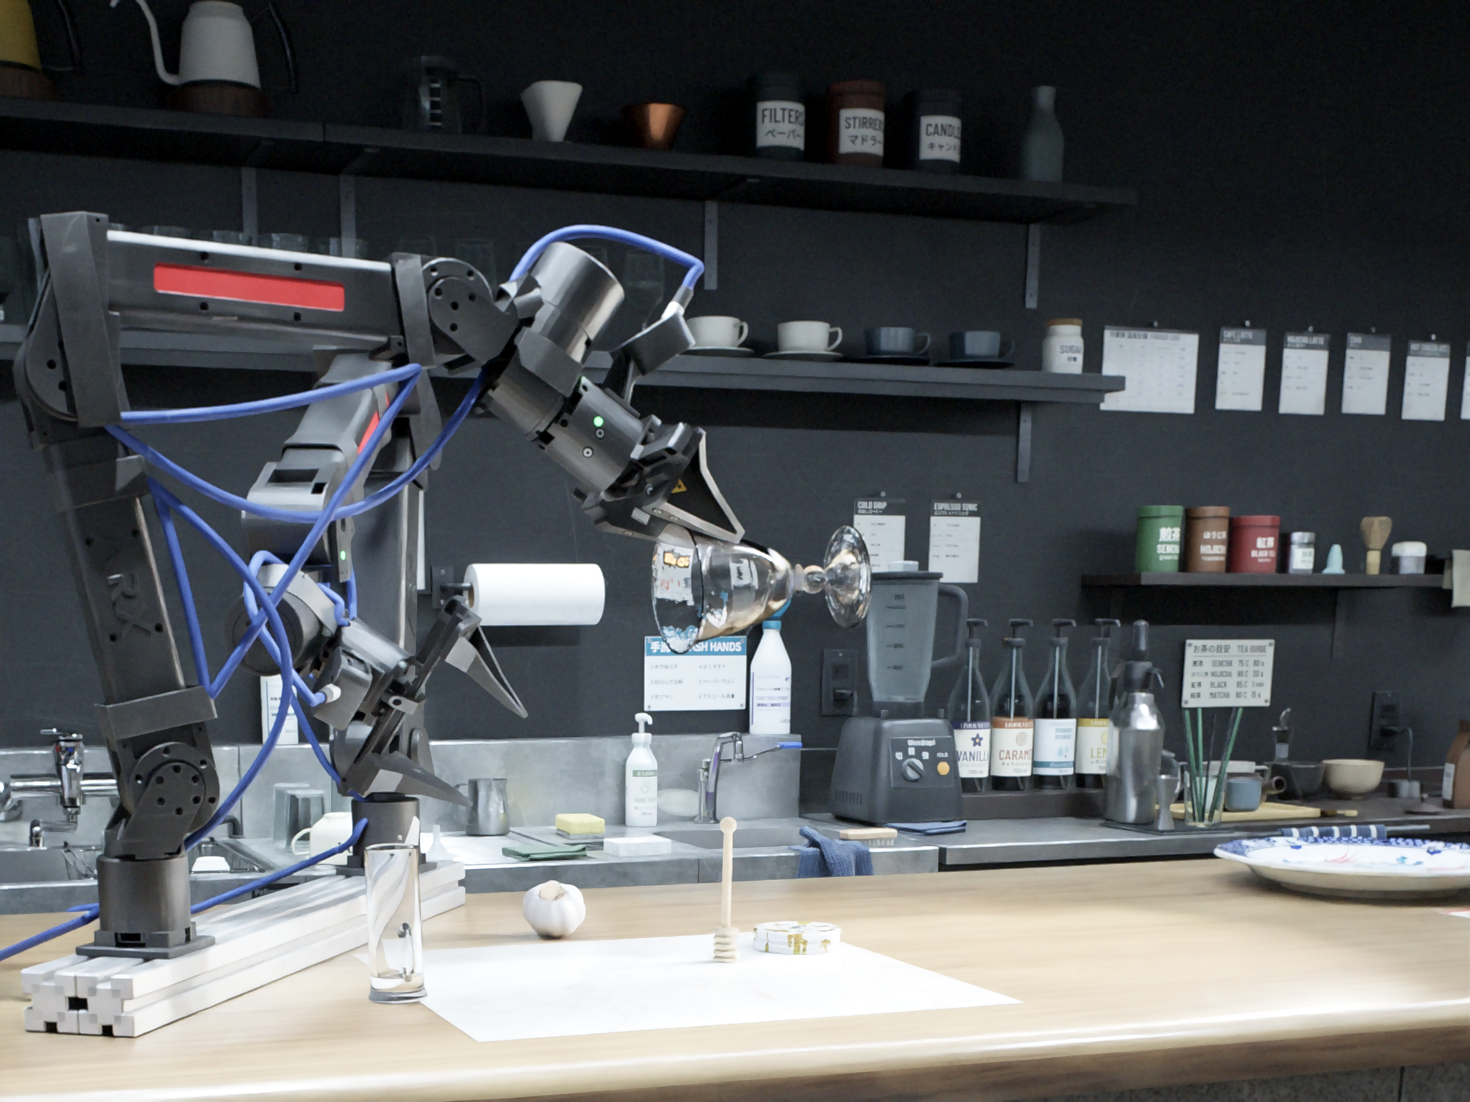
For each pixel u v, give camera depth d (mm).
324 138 3080
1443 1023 1403
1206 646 4029
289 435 3358
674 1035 1292
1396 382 4056
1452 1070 1495
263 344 3111
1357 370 4016
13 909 2795
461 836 3420
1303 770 4003
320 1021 1336
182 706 1313
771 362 3390
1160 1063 1333
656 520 1459
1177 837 3410
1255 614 4064
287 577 1318
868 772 3553
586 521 3559
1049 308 3767
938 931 1719
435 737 3553
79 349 1232
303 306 1295
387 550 1710
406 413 1683
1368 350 4015
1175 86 3755
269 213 3271
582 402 1369
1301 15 3810
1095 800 3760
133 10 3140
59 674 3318
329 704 1458
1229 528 3850
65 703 3331
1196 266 3850
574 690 3620
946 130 3457
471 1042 1271
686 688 3685
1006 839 3365
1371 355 4020
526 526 3525
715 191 3442
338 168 3266
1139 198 3780
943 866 3292
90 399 1238
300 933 1520
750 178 3340
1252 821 3661
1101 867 2158
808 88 3524
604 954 1598
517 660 3572
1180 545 3972
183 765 1317
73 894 2818
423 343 1319
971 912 1830
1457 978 1496
